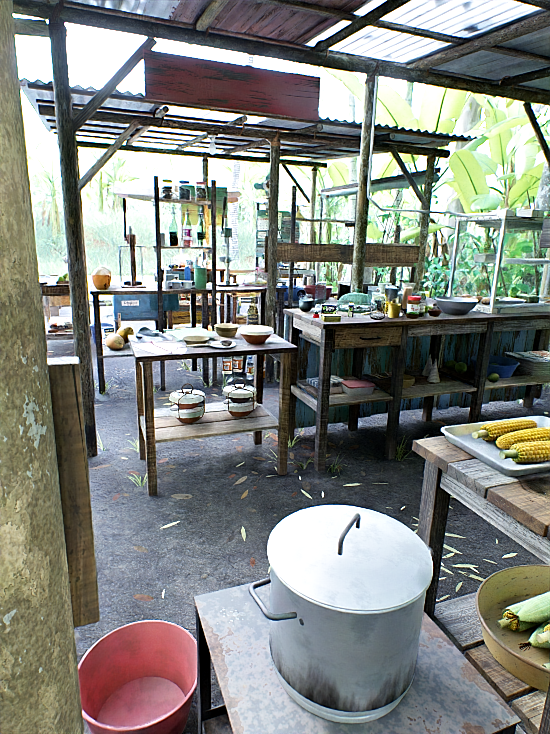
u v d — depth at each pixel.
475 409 3.040
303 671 0.789
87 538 0.349
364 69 2.808
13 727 0.278
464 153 5.851
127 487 2.489
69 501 0.337
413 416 3.609
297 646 0.786
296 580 0.768
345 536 0.813
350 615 0.727
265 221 8.035
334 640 0.745
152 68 2.436
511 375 3.274
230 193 7.162
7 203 0.226
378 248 4.392
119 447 2.953
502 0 2.133
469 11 2.293
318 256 4.198
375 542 0.848
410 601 0.741
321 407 2.619
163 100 2.490
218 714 1.168
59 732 0.304
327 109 34.190
